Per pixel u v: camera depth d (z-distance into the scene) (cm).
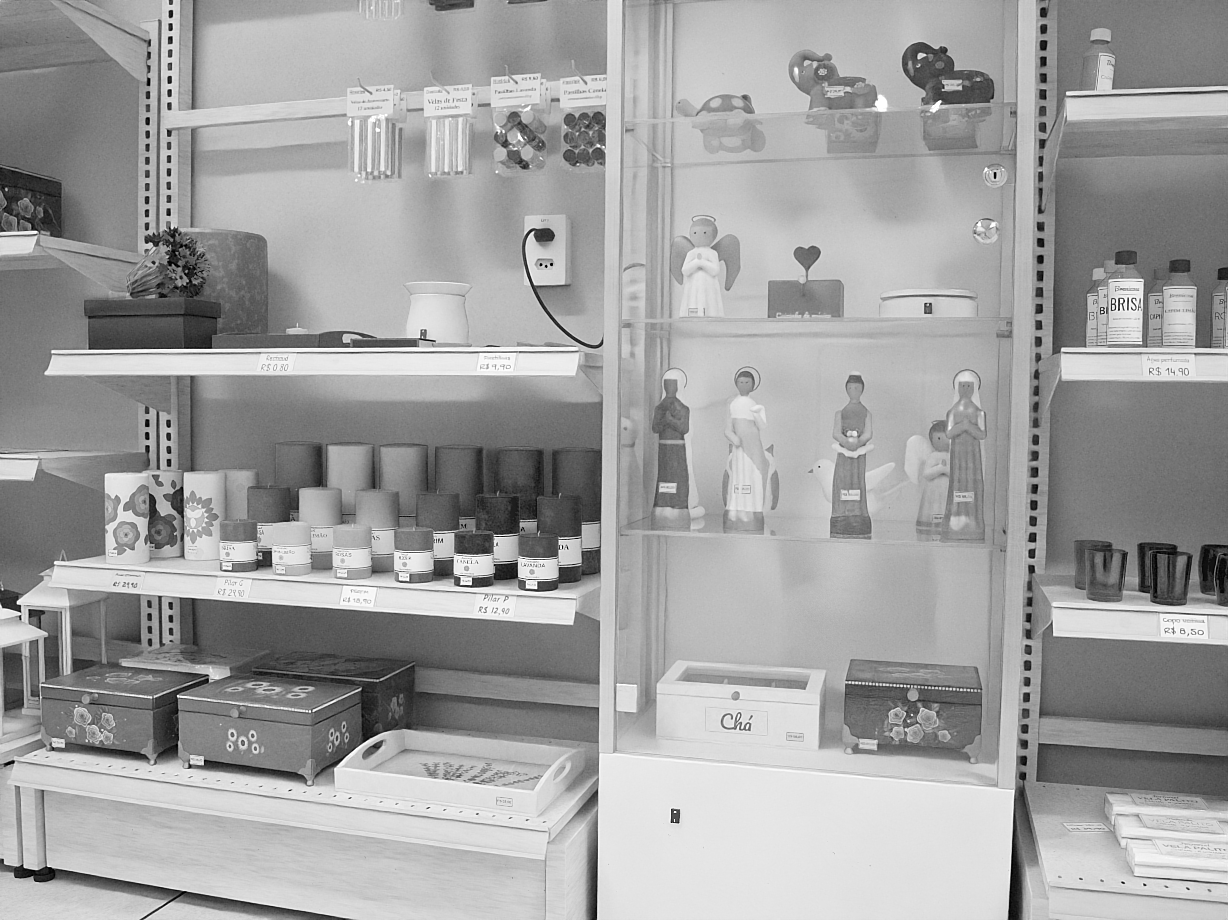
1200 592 155.3
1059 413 175.9
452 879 161.8
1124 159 171.5
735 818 157.3
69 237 224.3
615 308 158.6
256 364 173.0
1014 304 144.3
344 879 166.6
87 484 199.6
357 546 175.1
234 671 196.7
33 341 227.9
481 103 191.6
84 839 179.4
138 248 213.8
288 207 210.5
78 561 189.5
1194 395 170.4
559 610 161.6
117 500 185.9
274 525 178.2
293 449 196.1
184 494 193.5
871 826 152.3
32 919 169.0
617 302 158.5
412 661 200.0
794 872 155.4
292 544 177.3
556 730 200.9
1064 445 175.9
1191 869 136.1
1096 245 173.2
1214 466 170.1
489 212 199.8
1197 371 137.4
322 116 200.3
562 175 195.9
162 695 178.0
